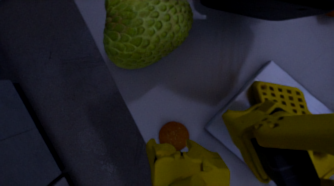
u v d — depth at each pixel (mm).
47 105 1269
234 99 228
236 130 137
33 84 1261
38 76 1248
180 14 156
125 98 257
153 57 173
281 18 165
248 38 228
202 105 246
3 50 1253
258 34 226
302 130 89
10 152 962
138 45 153
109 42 154
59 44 1201
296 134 90
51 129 1291
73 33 1180
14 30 1225
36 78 1252
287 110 166
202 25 232
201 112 247
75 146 1286
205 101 245
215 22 230
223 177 130
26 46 1230
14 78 1272
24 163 1005
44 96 1263
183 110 250
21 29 1218
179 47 239
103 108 1223
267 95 205
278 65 228
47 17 1186
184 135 249
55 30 1191
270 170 113
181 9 157
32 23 1203
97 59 1184
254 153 131
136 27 146
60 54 1209
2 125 985
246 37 228
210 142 251
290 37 222
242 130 129
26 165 1010
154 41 154
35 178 1025
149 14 145
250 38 228
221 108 243
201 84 242
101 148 1264
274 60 228
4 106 1042
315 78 225
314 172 102
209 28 232
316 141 84
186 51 239
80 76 1213
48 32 1199
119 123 1224
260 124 114
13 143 997
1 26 1232
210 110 245
